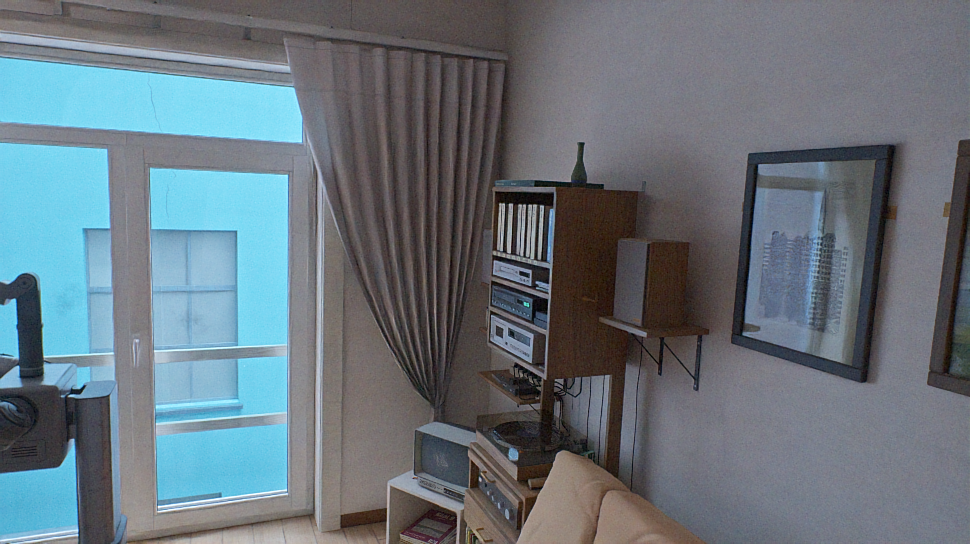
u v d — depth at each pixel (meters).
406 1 3.295
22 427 1.644
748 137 1.920
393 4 3.271
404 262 3.402
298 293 3.447
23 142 2.909
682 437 2.207
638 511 1.862
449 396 3.682
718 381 2.046
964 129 1.366
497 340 2.685
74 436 1.860
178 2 2.901
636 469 2.453
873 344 1.560
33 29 2.691
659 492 2.326
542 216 2.328
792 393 1.782
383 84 3.164
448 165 3.371
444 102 3.349
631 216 2.328
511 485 2.417
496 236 2.711
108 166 3.050
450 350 3.597
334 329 3.352
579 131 2.813
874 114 1.552
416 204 3.383
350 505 3.536
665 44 2.270
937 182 1.418
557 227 2.215
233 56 2.998
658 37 2.305
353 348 3.426
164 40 2.881
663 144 2.286
